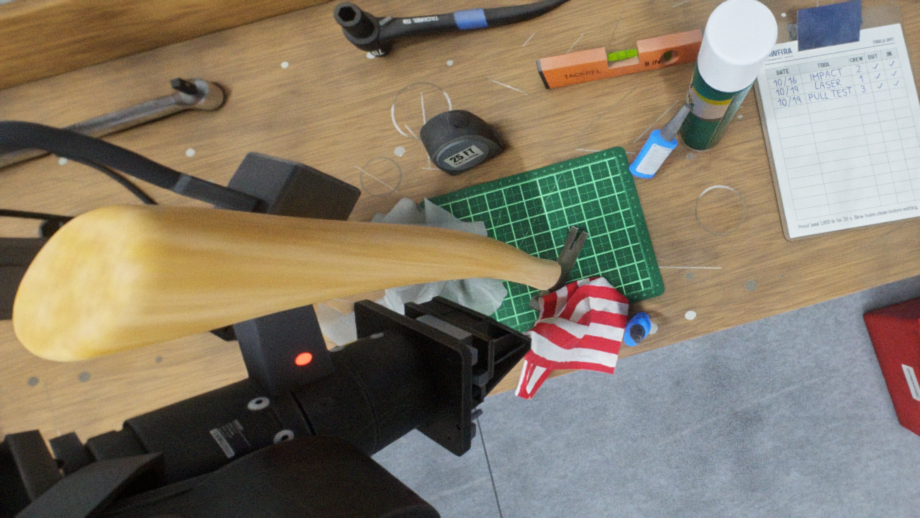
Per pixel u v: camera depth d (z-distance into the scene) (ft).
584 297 1.369
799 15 1.455
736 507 4.268
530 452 4.332
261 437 0.414
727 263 1.460
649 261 1.452
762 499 4.272
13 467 0.303
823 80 1.493
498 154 1.500
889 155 1.468
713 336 4.413
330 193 0.424
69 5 1.302
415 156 1.502
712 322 1.443
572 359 1.366
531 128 1.507
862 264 1.455
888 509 4.252
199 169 1.506
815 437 4.318
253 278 0.264
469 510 4.290
